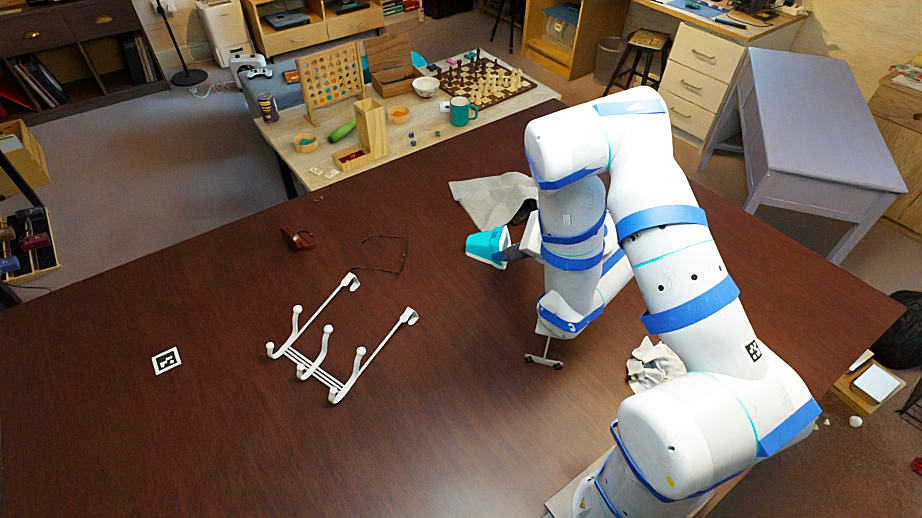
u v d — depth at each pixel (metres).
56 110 3.368
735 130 3.269
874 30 2.651
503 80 2.232
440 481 0.933
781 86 2.203
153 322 1.188
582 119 0.636
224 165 3.051
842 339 1.159
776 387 0.555
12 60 3.172
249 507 0.900
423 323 1.188
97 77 3.393
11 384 1.072
